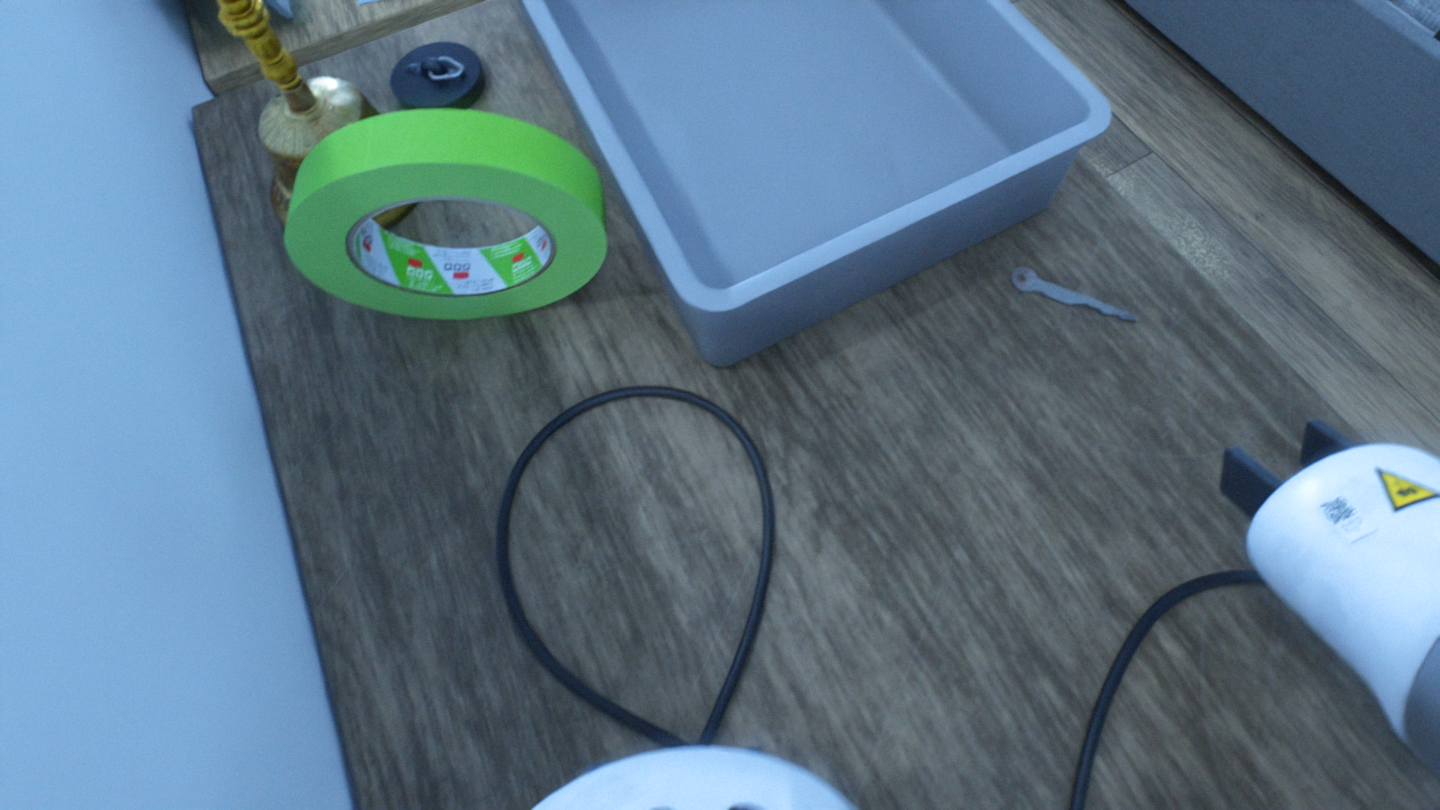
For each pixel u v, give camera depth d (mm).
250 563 301
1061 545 338
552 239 351
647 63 486
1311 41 1291
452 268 382
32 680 180
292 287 405
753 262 410
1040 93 404
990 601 326
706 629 320
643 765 146
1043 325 394
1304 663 314
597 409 370
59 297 259
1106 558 335
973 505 347
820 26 504
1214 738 300
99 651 204
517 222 427
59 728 181
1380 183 1287
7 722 169
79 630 201
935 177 440
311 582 330
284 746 267
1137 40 1607
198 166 450
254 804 237
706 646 317
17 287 240
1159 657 315
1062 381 378
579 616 323
